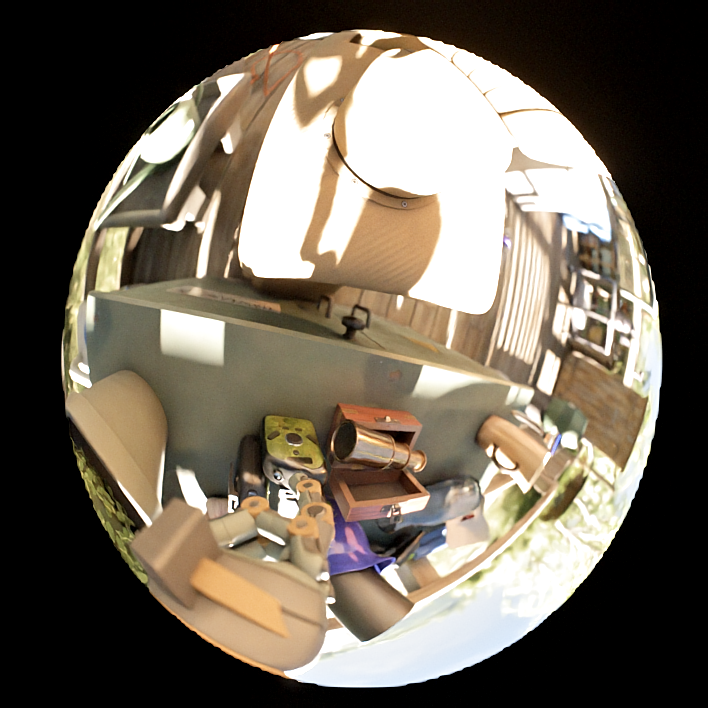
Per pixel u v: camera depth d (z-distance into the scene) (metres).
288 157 0.115
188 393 0.180
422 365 0.276
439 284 0.200
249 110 0.493
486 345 1.422
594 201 0.515
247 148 0.587
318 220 0.141
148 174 0.229
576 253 1.858
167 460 0.184
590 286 2.085
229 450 0.215
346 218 0.146
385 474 0.256
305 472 0.165
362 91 0.062
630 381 2.756
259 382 0.208
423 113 0.062
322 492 0.157
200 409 0.190
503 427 0.348
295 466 0.165
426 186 0.118
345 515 0.185
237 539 0.071
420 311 1.133
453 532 0.413
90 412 0.052
